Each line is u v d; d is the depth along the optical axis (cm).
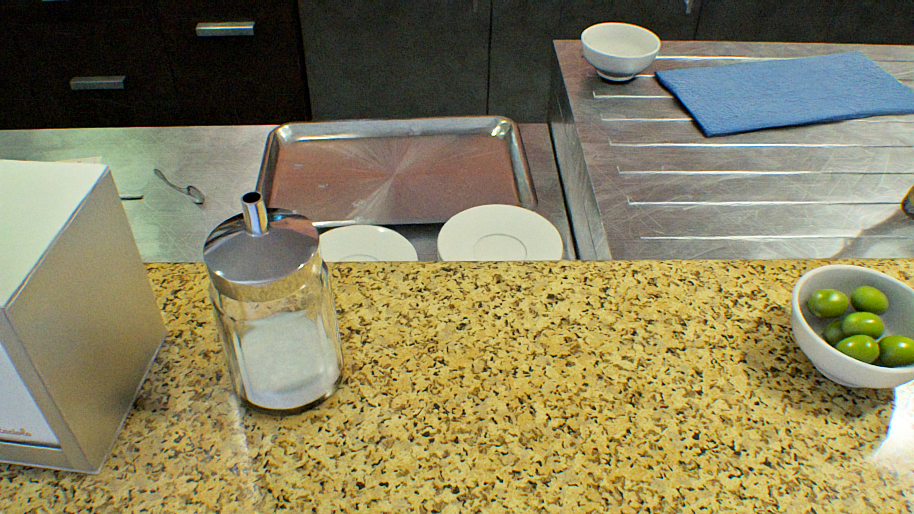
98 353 39.8
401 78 223.0
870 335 43.8
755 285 52.1
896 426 42.8
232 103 222.3
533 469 41.0
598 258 68.5
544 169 90.8
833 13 209.7
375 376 46.0
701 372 46.1
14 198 37.5
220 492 39.8
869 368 40.8
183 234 81.4
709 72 87.8
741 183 71.6
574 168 80.6
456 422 43.4
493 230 72.2
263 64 214.0
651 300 51.0
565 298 51.2
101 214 39.3
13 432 39.3
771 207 68.7
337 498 39.6
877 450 41.5
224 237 38.6
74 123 225.9
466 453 41.8
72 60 211.9
